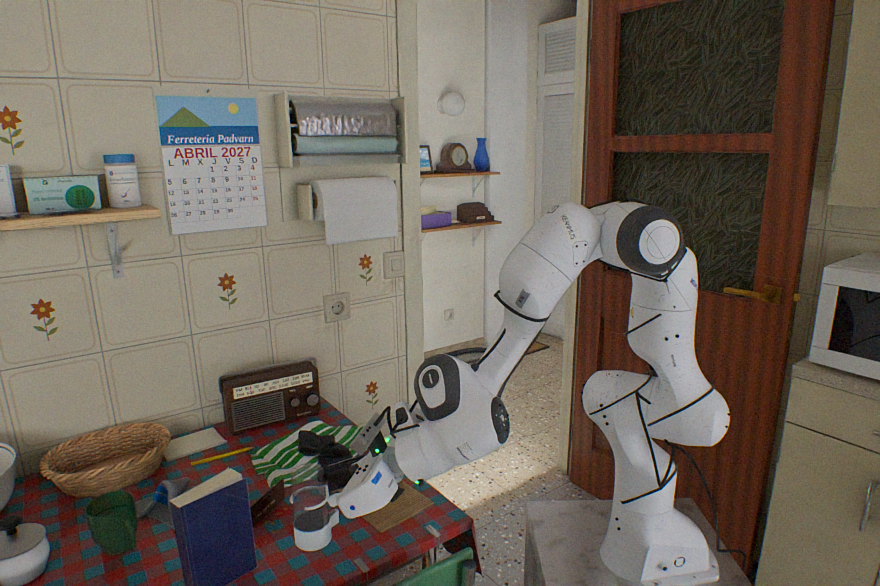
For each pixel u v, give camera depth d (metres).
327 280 1.562
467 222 3.671
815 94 1.414
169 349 1.345
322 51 1.423
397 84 1.570
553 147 3.970
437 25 3.419
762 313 1.624
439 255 3.781
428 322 3.838
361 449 0.877
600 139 2.021
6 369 1.150
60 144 1.131
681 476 1.952
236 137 1.337
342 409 1.675
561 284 0.869
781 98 1.486
